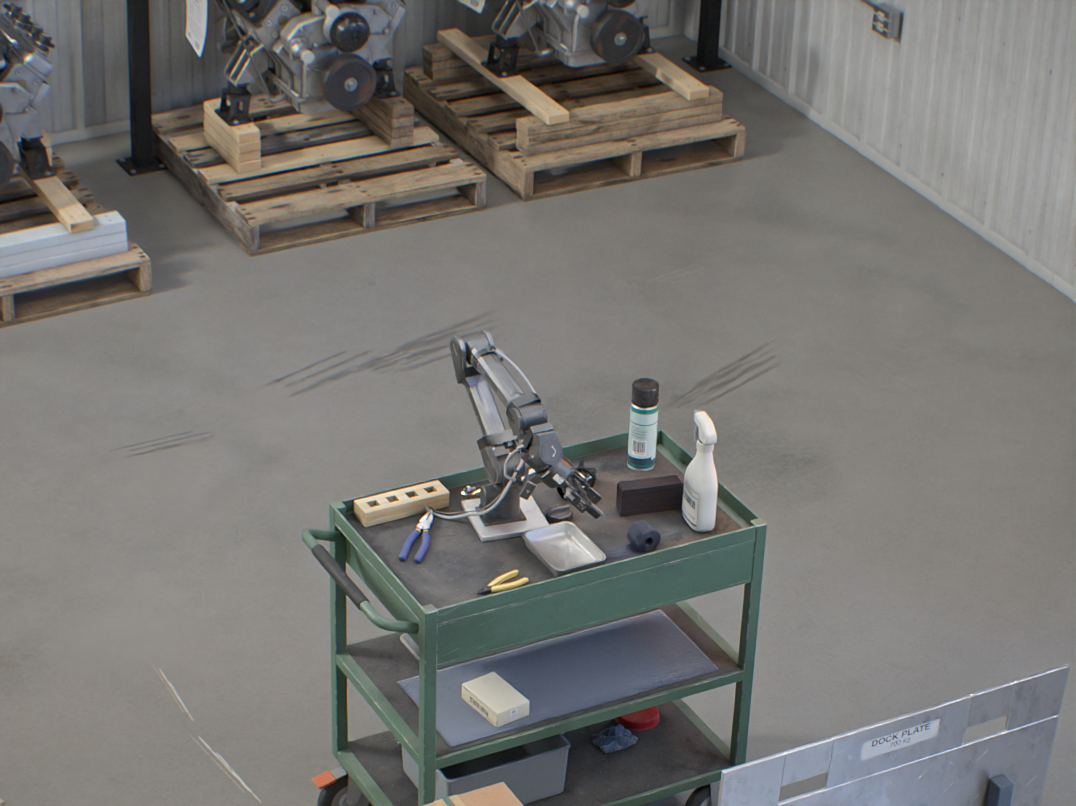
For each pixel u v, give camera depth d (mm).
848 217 9664
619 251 9334
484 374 6071
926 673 7322
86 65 9798
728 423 8382
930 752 5940
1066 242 9199
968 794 6099
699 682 6361
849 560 7769
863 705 7184
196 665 7179
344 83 9185
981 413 8524
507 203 9612
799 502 8017
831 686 7249
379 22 9258
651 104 9794
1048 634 7509
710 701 7164
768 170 9963
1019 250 9420
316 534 6133
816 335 8896
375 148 9639
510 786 6339
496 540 6144
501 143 9716
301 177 9403
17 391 8344
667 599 6165
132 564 7565
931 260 9412
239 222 9176
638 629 6521
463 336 6127
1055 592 7688
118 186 9604
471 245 9318
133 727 6938
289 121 9804
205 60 10030
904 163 9901
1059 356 8875
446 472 8056
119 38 9801
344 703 6471
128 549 7628
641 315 8947
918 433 8396
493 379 6040
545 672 6354
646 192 9746
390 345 8692
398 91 9677
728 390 8555
